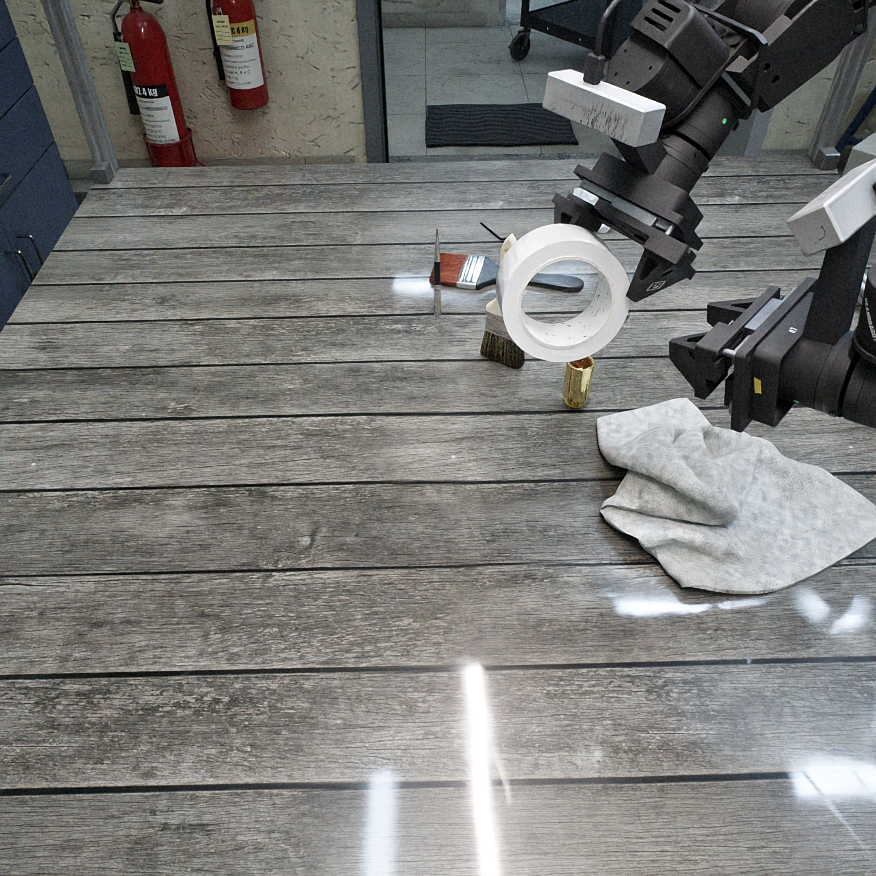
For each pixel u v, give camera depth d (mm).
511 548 771
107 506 818
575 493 822
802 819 586
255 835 582
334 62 2625
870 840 575
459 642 697
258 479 843
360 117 2757
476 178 1343
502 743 630
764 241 1182
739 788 603
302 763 621
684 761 618
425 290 1099
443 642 697
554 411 915
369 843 577
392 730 639
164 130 2591
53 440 890
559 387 945
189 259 1166
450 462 857
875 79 2674
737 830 581
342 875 562
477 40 3957
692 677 670
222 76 2555
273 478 843
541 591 735
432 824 586
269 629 709
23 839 583
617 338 1014
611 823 585
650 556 762
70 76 1248
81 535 790
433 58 3777
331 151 2844
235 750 629
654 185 603
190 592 739
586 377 880
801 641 693
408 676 674
